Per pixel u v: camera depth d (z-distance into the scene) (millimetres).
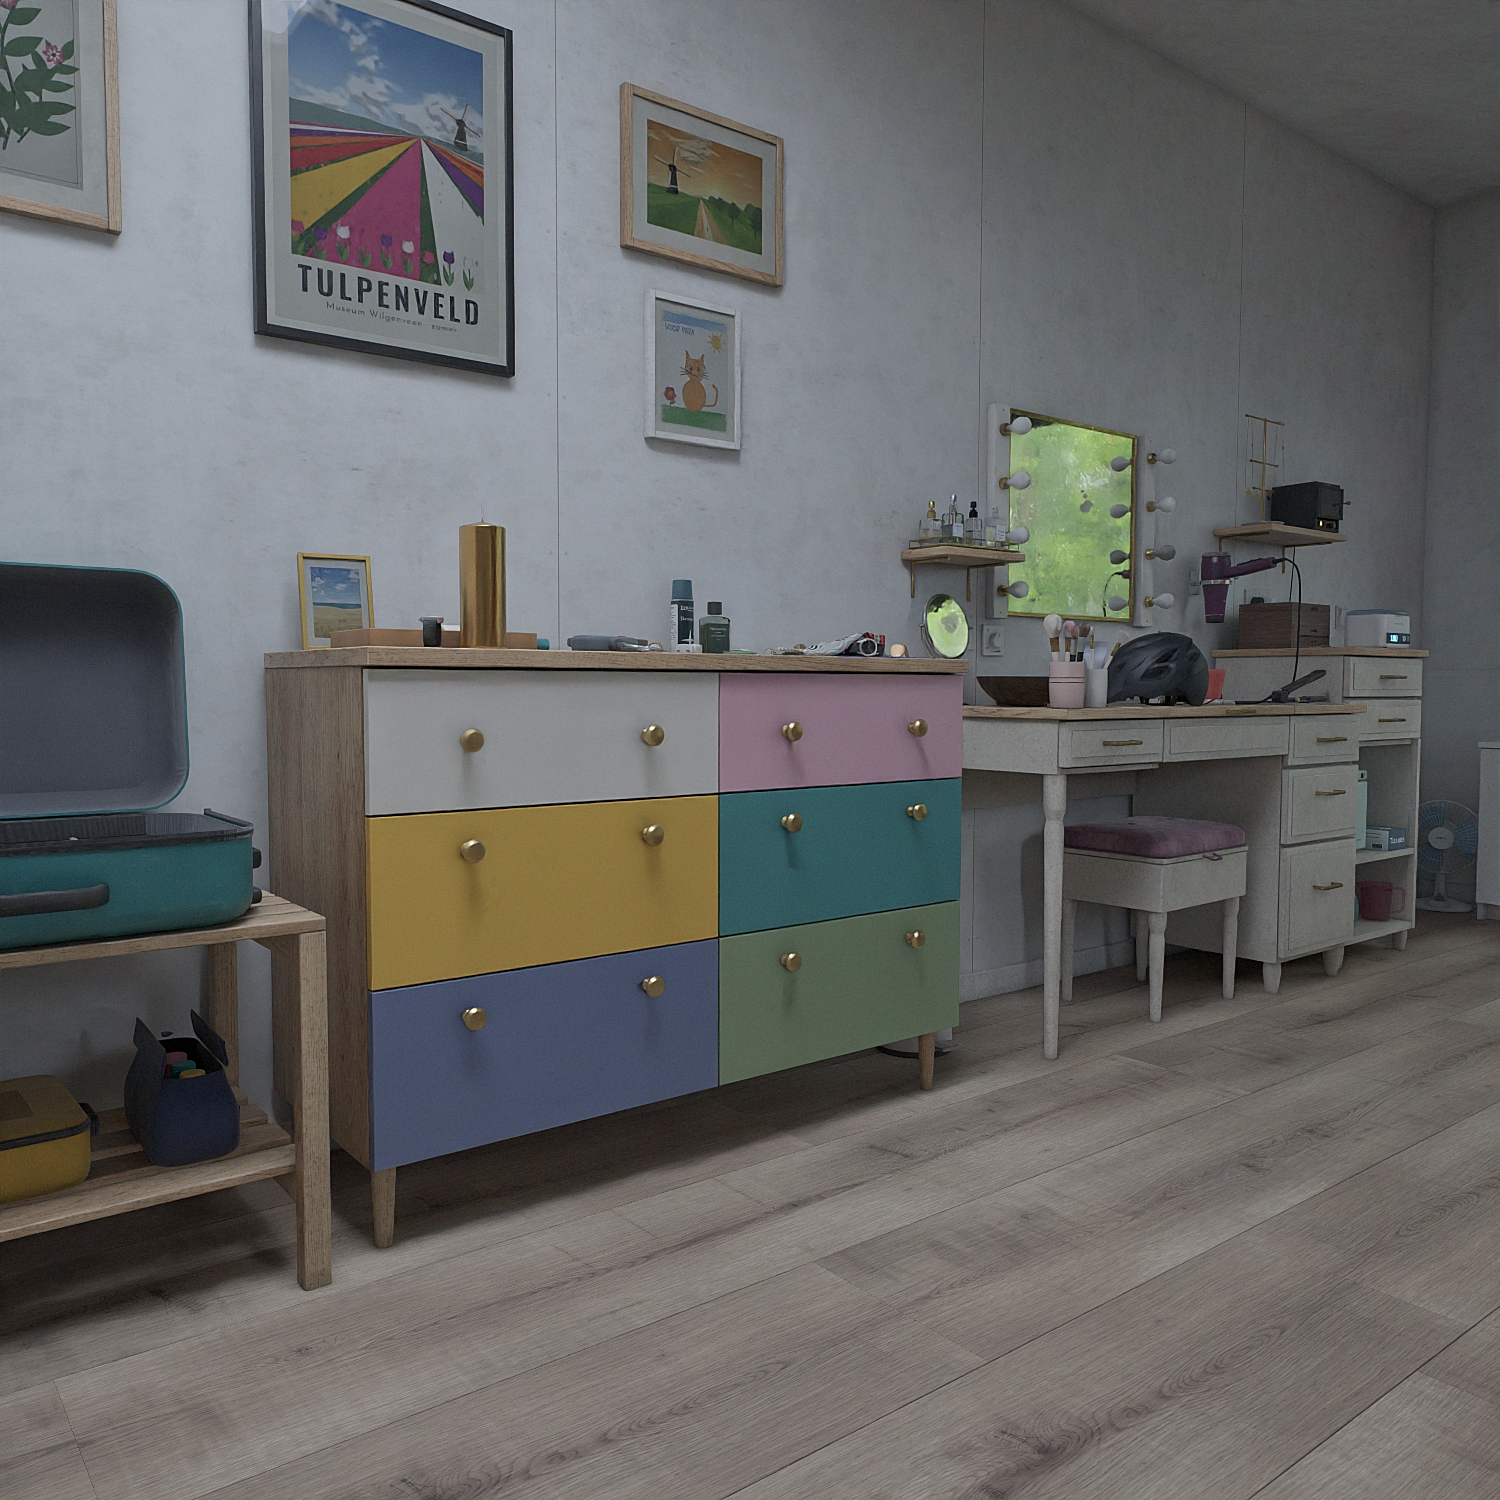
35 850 1392
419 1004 1714
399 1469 1254
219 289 1946
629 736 1910
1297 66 3517
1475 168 4206
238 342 1967
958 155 2972
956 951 2403
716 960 2036
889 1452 1283
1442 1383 1413
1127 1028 2876
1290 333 3958
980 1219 1844
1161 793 3426
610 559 2414
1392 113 3804
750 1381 1414
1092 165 3292
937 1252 1737
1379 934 3599
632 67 2396
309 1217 1617
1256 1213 1868
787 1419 1341
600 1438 1306
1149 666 2937
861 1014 2249
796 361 2686
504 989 1795
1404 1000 3139
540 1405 1366
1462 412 4506
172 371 1908
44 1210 1489
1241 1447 1293
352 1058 1736
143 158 1870
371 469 2110
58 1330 1521
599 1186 1962
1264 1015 2993
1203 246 3632
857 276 2786
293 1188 1668
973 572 3071
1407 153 4089
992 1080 2495
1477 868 4219
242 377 1973
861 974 2245
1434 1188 1963
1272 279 3876
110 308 1851
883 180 2822
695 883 2002
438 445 2183
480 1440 1302
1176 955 3658
